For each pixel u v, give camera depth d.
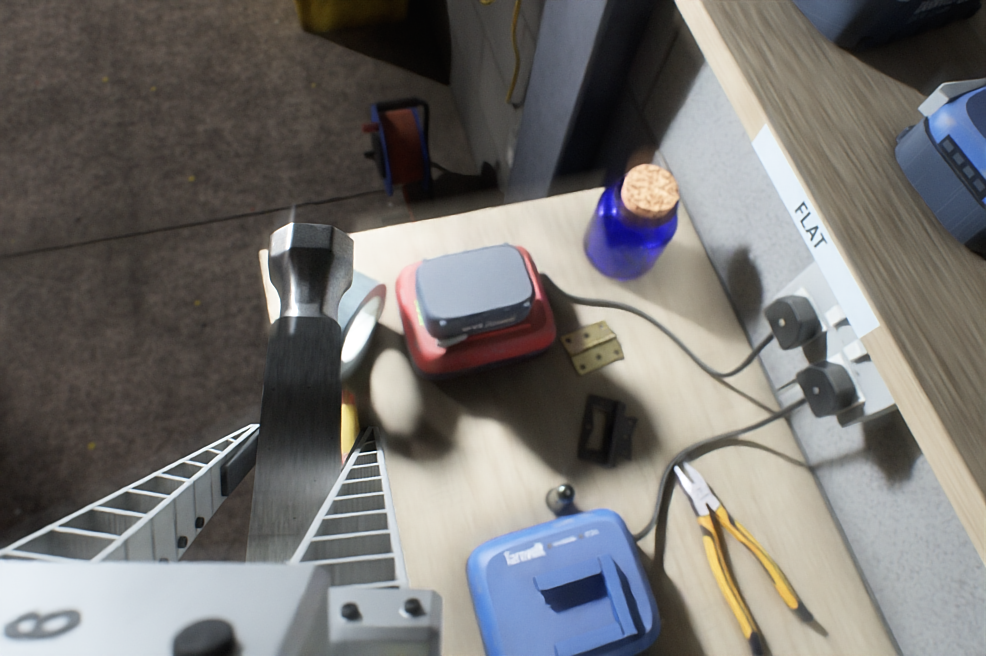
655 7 0.855
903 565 0.644
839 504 0.716
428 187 1.879
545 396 0.751
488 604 0.603
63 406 1.554
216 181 1.863
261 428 0.171
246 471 0.180
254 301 1.722
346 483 0.152
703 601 0.676
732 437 0.756
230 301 1.715
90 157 1.849
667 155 0.905
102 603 0.073
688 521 0.710
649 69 0.902
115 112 1.923
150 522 0.130
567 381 0.762
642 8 0.853
